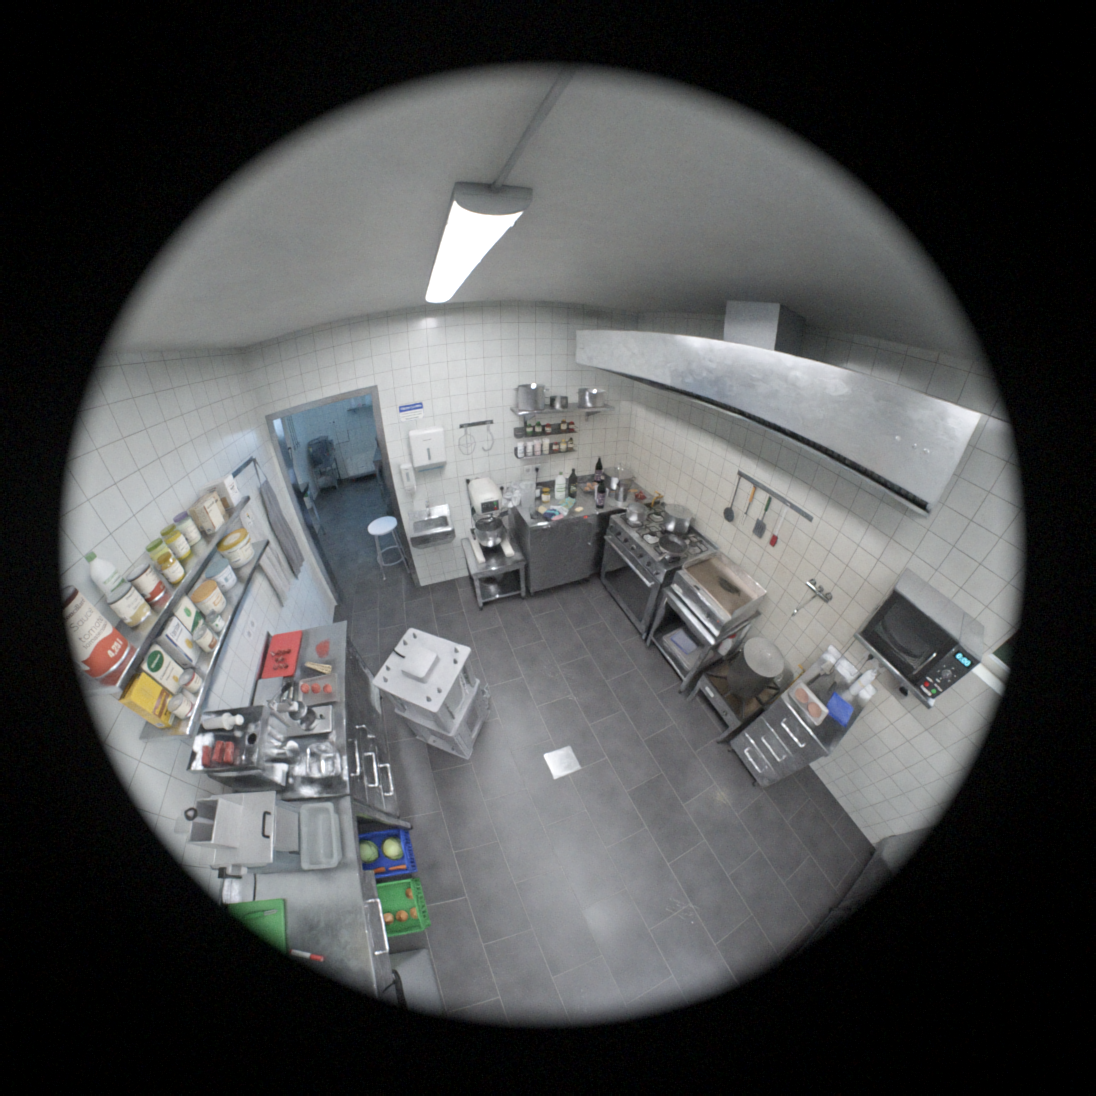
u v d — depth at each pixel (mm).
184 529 842
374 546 3925
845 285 507
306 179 232
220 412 1255
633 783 1732
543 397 2402
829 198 223
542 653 2696
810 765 1556
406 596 3212
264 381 1668
